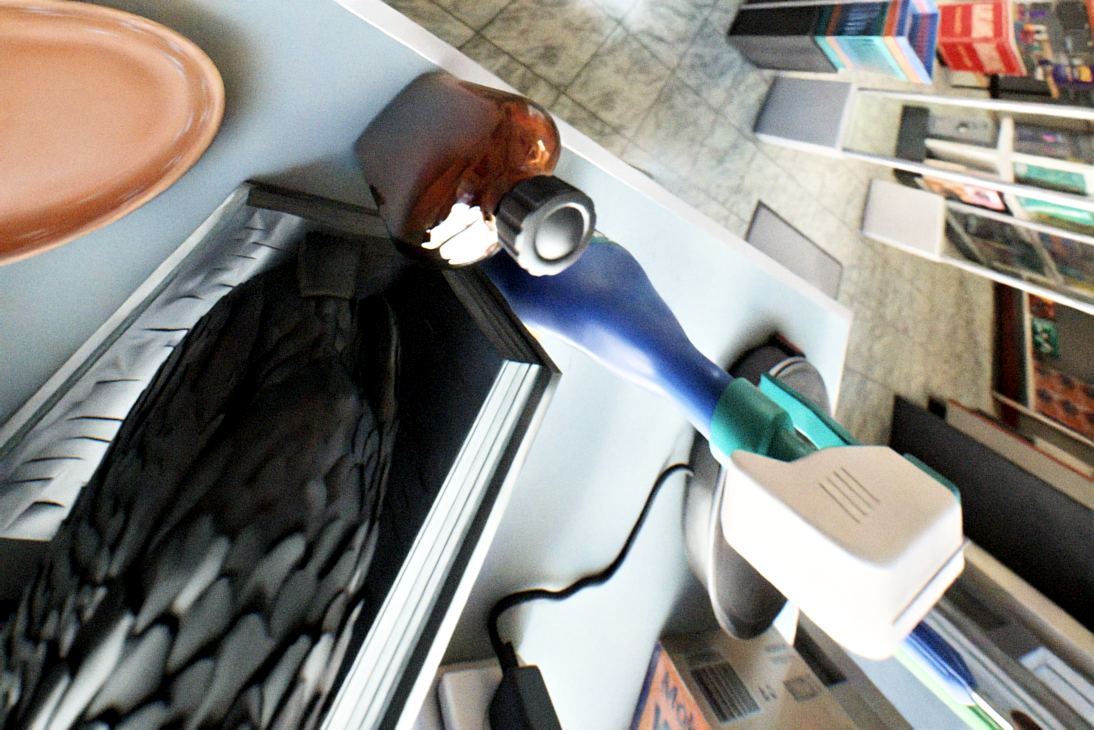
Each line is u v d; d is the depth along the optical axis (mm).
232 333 146
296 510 106
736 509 121
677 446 401
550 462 320
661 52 1282
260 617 93
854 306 1845
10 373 177
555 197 120
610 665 326
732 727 318
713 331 457
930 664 488
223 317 155
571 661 308
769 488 120
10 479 155
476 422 154
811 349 577
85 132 194
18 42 186
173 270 204
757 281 522
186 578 93
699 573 366
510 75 944
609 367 187
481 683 250
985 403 2865
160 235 210
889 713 642
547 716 234
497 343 174
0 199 177
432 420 162
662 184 1200
